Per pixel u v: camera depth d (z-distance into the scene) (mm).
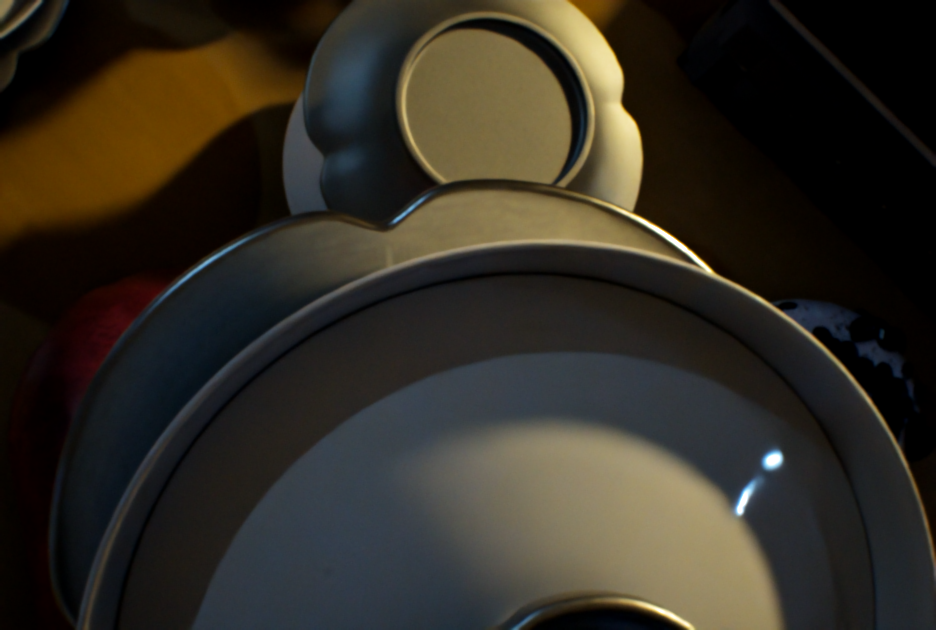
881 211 618
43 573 484
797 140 620
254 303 231
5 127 567
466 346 198
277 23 600
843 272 639
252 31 597
